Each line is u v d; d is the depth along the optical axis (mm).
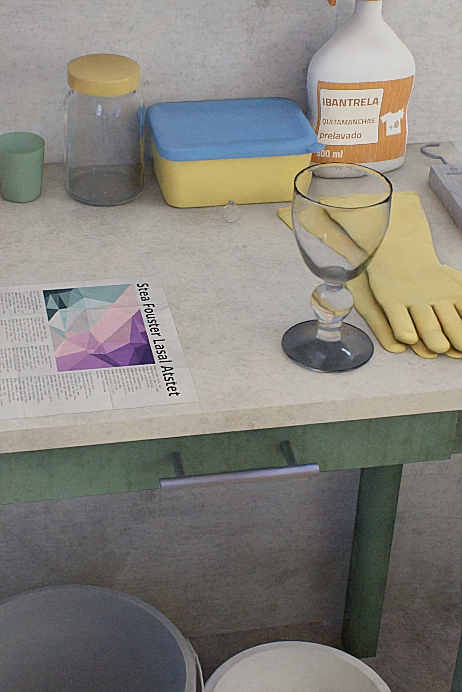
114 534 1888
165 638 1666
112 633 1725
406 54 1501
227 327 1293
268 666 1857
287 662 1861
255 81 1557
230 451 1240
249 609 2022
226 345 1268
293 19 1525
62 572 1907
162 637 1671
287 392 1211
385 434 1267
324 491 1924
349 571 1959
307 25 1532
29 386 1202
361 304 1328
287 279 1368
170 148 1431
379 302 1317
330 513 1950
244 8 1506
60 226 1436
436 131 1641
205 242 1422
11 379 1209
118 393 1199
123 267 1374
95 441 1176
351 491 1935
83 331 1276
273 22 1522
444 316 1300
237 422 1196
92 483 1228
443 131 1643
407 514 1982
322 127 1520
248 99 1540
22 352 1244
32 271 1360
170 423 1182
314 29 1537
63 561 1896
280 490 1906
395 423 1262
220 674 1812
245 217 1469
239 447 1240
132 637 1712
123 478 1232
